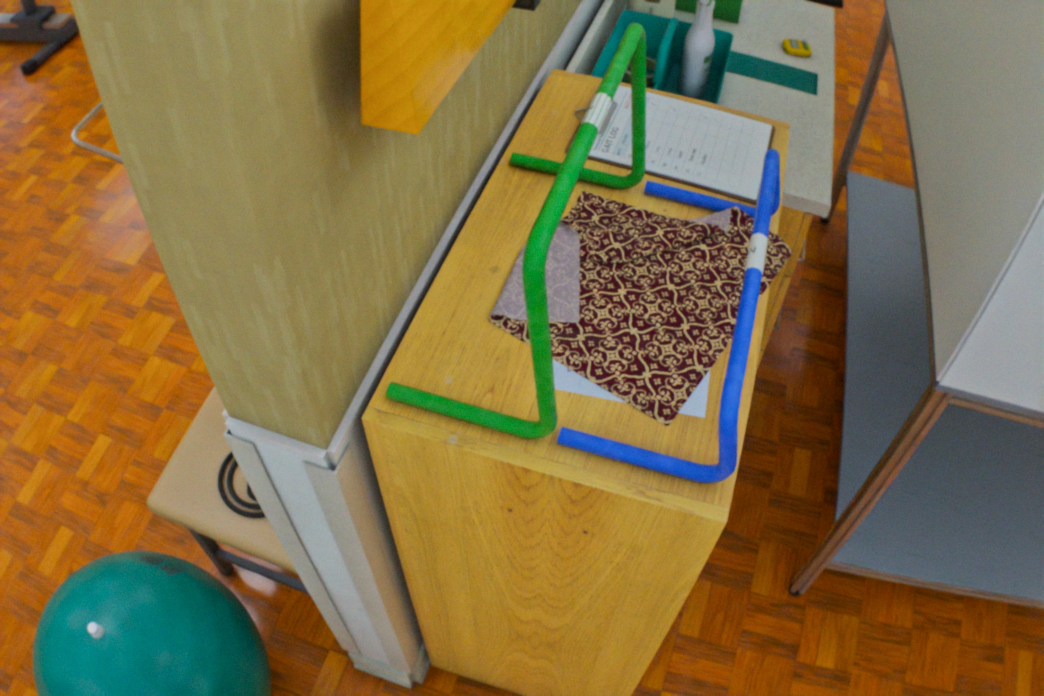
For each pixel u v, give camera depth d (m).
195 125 0.590
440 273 1.108
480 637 1.482
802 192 1.476
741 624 1.845
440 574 1.281
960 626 1.806
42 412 2.181
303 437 0.941
